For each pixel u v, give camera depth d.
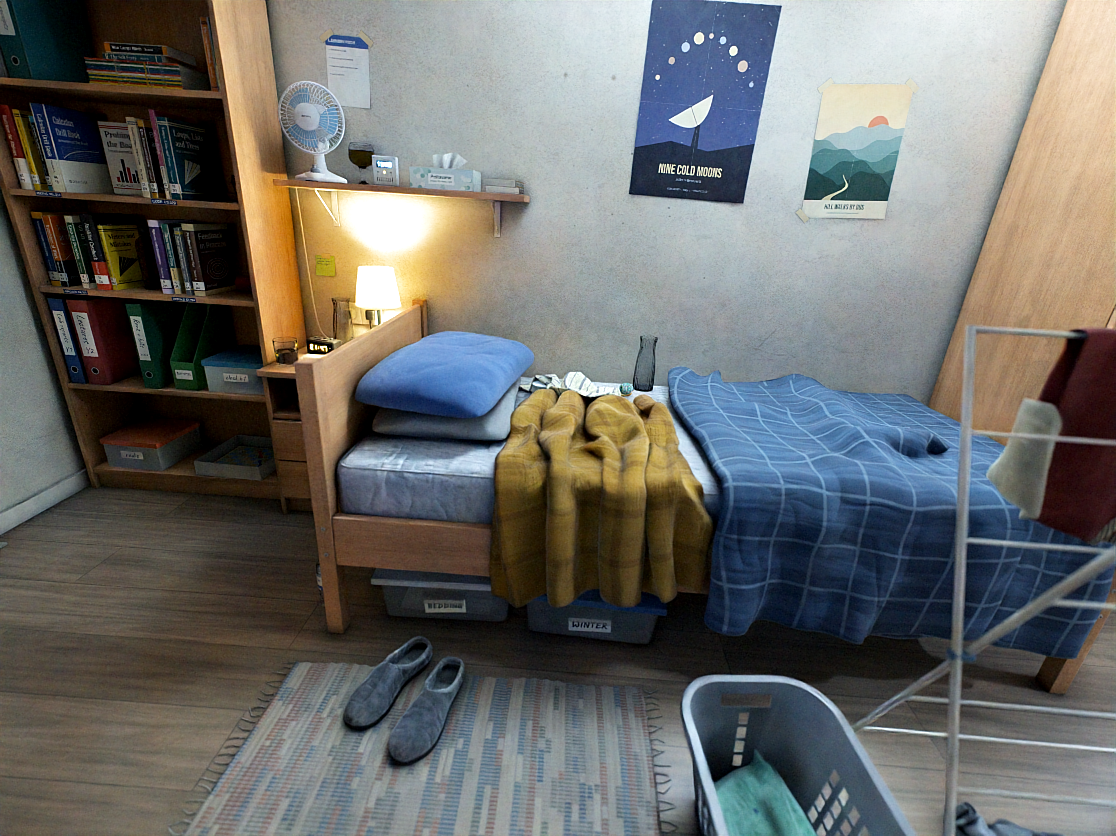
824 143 1.874
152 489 2.180
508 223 2.022
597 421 1.530
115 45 1.661
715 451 1.459
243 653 1.443
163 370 2.027
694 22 1.764
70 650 1.422
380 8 1.793
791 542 1.292
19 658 1.391
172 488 2.174
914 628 1.362
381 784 1.139
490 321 2.163
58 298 1.940
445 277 2.107
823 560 1.293
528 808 1.111
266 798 1.101
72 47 1.770
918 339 2.108
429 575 1.541
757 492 1.280
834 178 1.913
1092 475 0.936
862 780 0.980
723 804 1.035
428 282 2.117
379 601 1.656
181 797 1.098
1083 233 1.566
